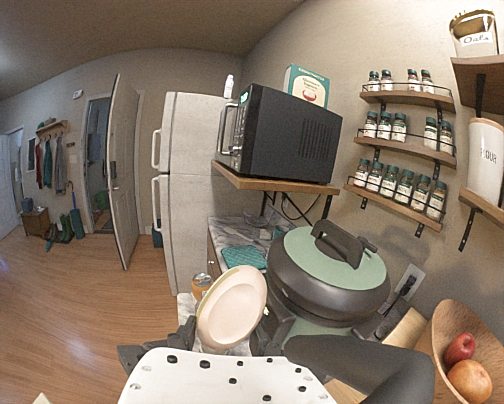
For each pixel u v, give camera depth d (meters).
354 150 0.571
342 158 0.631
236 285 0.137
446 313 0.137
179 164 0.958
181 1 0.524
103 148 2.706
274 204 1.174
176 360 0.059
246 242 0.883
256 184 0.474
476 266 0.118
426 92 0.212
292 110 0.455
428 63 0.163
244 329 0.124
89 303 0.916
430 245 0.304
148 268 1.655
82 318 0.720
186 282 1.290
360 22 0.323
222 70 1.842
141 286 1.387
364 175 0.499
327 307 0.228
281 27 0.938
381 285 0.247
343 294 0.233
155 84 1.604
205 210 1.132
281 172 0.520
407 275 0.360
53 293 0.662
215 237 0.880
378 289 0.239
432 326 0.110
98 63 1.006
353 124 0.559
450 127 0.185
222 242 0.847
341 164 0.638
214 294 0.135
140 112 1.668
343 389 0.176
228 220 1.111
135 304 1.166
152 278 1.535
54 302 0.586
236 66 1.877
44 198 1.252
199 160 0.996
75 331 0.539
